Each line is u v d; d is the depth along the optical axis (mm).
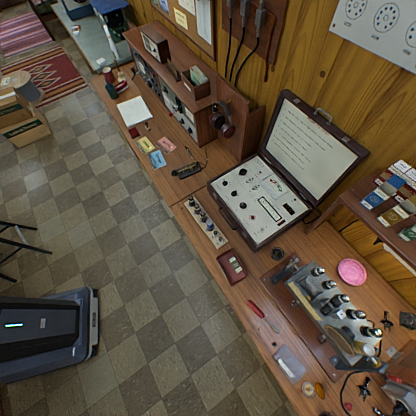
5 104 2228
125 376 1556
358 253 1082
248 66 1103
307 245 1114
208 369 1546
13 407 1518
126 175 2331
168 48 1346
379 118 704
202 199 1265
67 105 2893
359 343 717
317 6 693
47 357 1408
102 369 1582
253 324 972
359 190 753
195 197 1273
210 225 1087
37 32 3760
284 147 1110
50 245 2026
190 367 1556
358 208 724
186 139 1515
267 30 876
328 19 685
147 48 1443
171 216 2088
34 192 2301
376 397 845
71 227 2096
